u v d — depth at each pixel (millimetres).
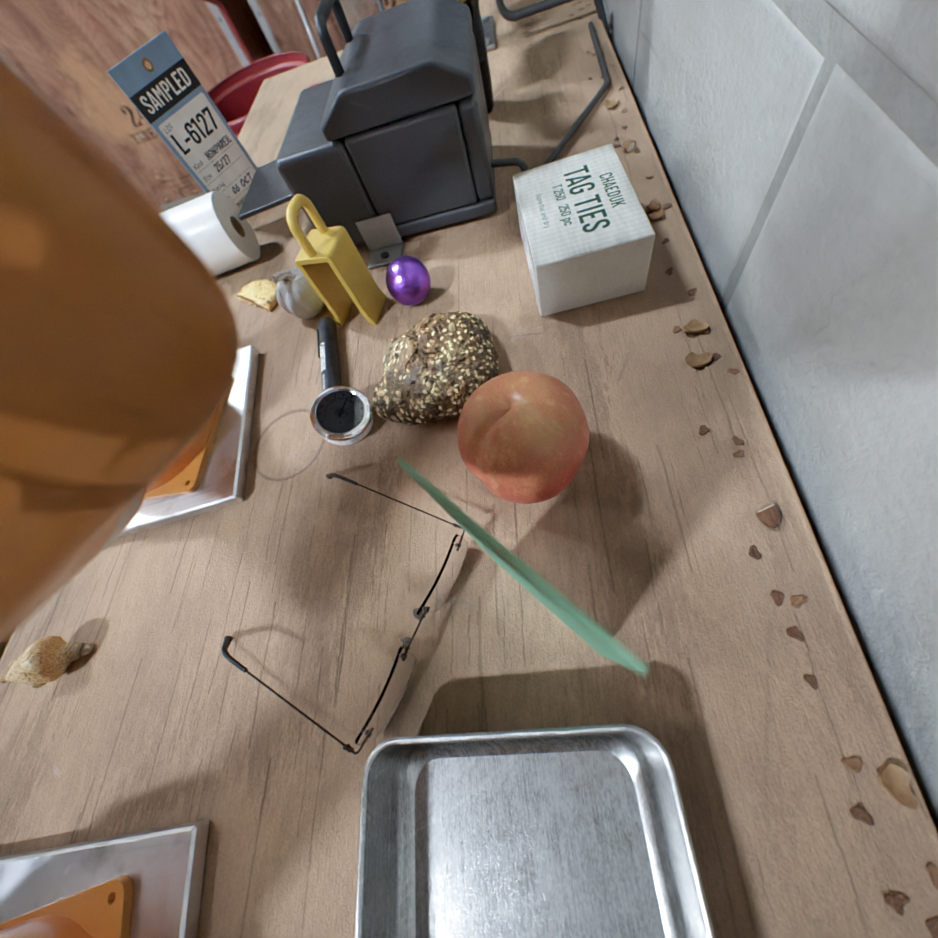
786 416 265
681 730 195
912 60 154
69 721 275
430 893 188
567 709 210
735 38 270
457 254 392
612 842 181
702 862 174
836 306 209
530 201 320
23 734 280
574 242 288
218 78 1967
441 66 294
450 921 182
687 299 304
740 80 270
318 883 203
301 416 348
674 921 164
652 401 274
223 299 76
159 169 2329
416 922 185
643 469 255
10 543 56
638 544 237
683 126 369
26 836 249
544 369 308
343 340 378
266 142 620
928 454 168
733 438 249
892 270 174
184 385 66
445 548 264
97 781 253
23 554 58
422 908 187
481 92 374
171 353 62
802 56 212
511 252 375
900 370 176
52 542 62
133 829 235
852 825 168
